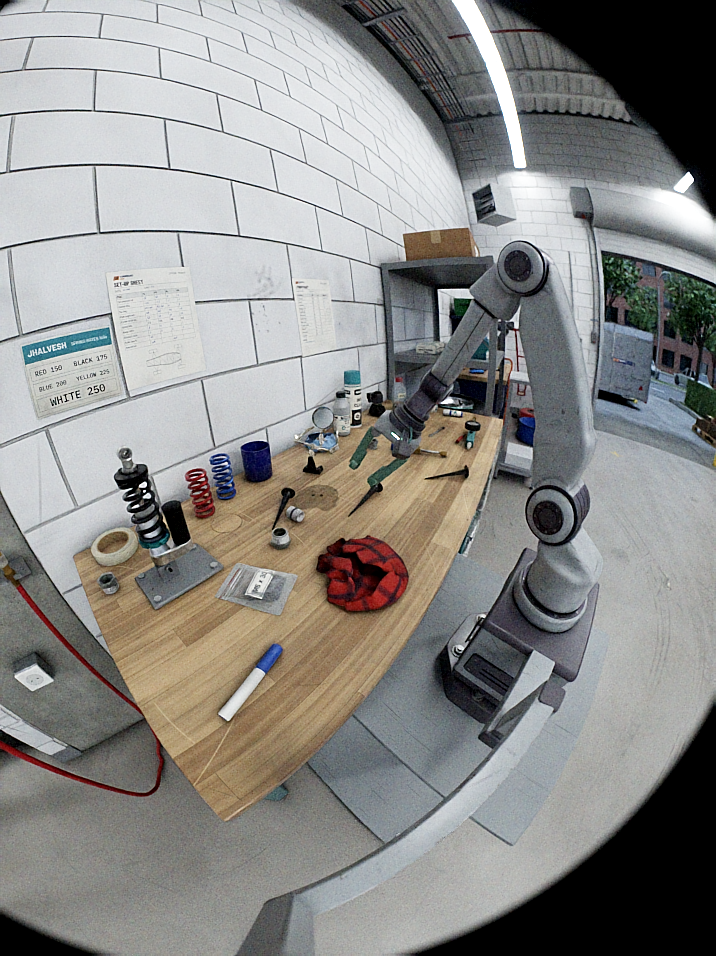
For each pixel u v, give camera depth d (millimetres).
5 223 322
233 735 246
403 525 553
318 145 744
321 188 821
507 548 1373
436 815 70
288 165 698
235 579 492
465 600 503
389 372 1403
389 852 55
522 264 188
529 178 1594
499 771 78
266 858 339
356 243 1029
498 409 1702
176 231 575
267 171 660
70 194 382
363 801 487
